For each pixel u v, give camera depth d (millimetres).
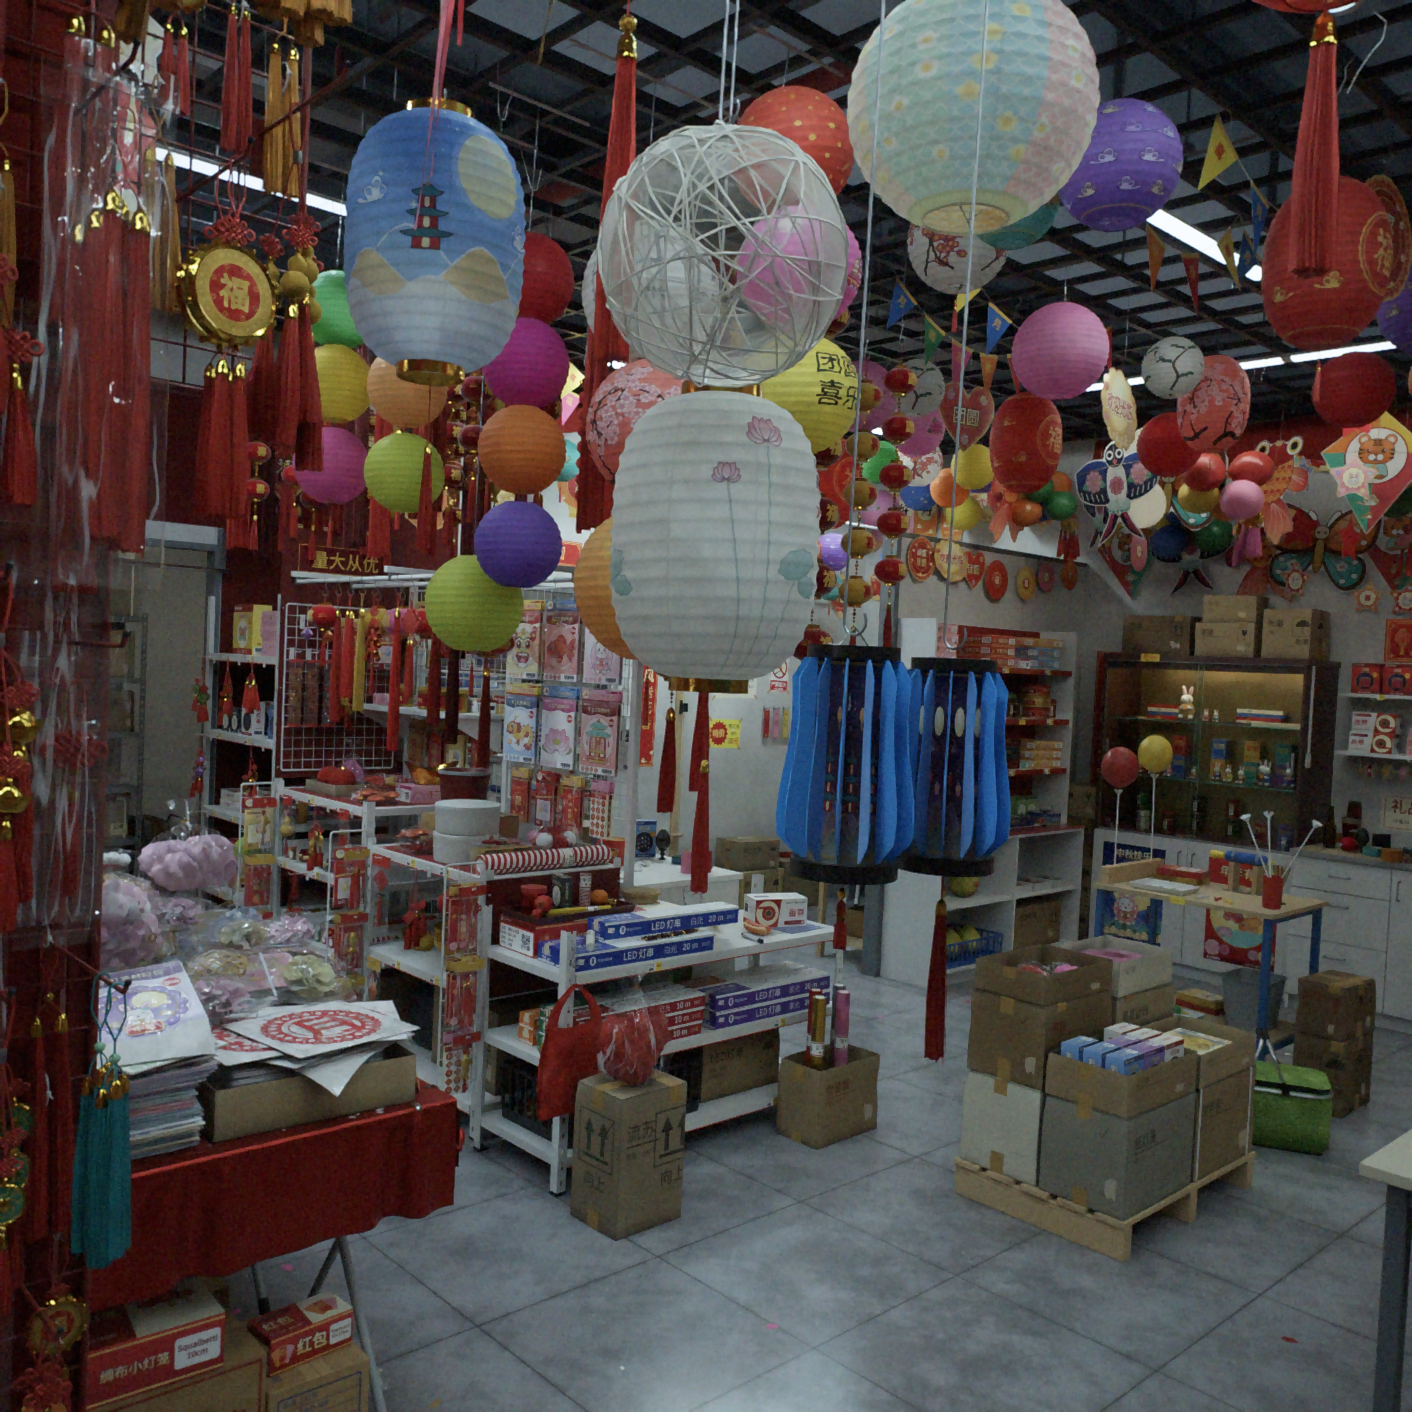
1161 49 3131
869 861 1109
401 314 1642
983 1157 3988
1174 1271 3589
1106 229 3126
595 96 3538
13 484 1009
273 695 6417
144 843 7943
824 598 8862
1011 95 1450
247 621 5901
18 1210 1046
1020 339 4546
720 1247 3608
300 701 5588
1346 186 3054
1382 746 6701
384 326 1659
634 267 1148
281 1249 2406
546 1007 4041
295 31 1157
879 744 1110
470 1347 3028
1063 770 7649
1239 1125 4149
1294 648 6858
